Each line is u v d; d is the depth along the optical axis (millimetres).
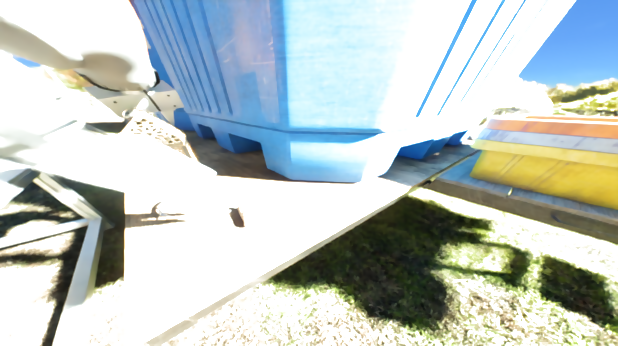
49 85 108
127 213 343
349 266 685
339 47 268
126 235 287
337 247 766
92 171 103
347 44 264
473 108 647
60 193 685
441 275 656
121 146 114
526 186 453
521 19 424
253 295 580
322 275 650
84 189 1265
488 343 467
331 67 286
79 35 208
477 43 375
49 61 222
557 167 395
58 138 116
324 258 721
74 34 206
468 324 512
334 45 266
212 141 997
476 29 329
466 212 1047
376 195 424
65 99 115
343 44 265
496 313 536
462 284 622
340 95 315
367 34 255
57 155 118
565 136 357
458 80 423
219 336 477
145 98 376
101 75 279
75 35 207
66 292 582
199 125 955
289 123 359
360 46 265
